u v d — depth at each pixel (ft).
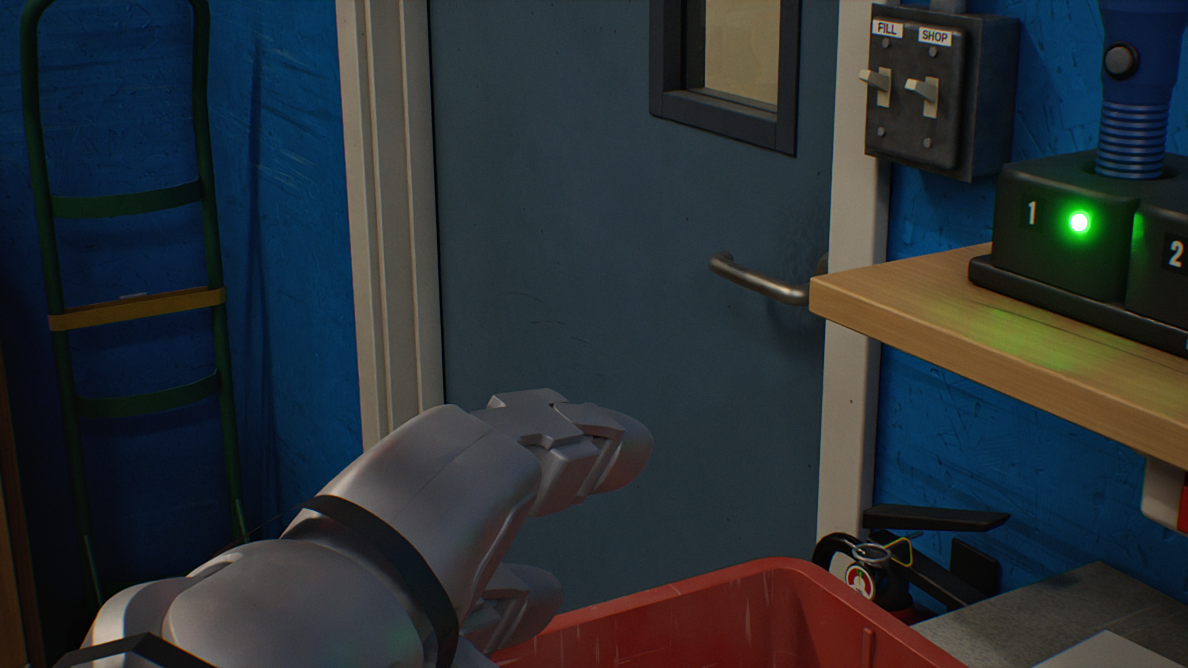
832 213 3.781
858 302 2.361
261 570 0.930
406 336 6.762
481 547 1.109
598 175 5.368
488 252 6.261
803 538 4.658
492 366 6.418
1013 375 2.096
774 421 4.686
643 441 1.471
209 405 9.264
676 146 4.900
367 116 6.433
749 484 4.867
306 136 7.204
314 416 7.826
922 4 3.434
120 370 8.917
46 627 9.004
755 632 2.466
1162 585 3.140
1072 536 3.337
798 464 4.615
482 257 6.319
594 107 5.311
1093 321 2.196
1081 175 2.261
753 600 2.449
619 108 5.166
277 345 8.171
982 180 3.390
